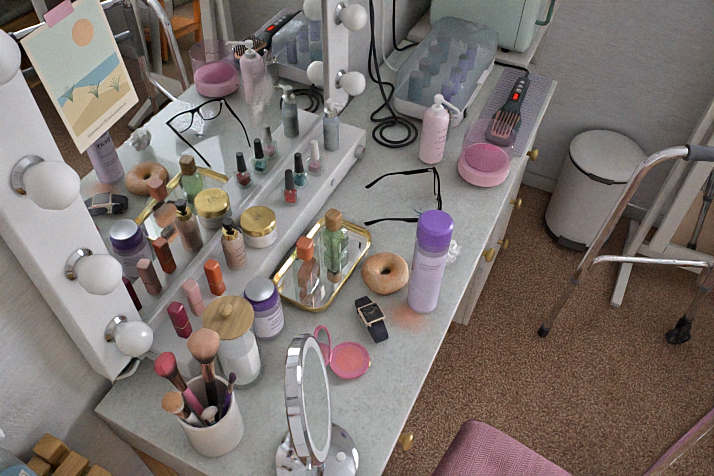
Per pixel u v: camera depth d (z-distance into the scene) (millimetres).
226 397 751
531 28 1431
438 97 1121
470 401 1676
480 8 1446
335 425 831
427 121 1147
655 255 1931
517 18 1421
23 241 592
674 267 2016
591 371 1744
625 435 1612
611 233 2052
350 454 800
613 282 1969
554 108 2008
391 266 1016
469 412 1654
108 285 656
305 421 589
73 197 560
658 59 1734
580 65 1859
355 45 1345
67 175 549
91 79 609
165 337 877
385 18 1459
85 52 590
